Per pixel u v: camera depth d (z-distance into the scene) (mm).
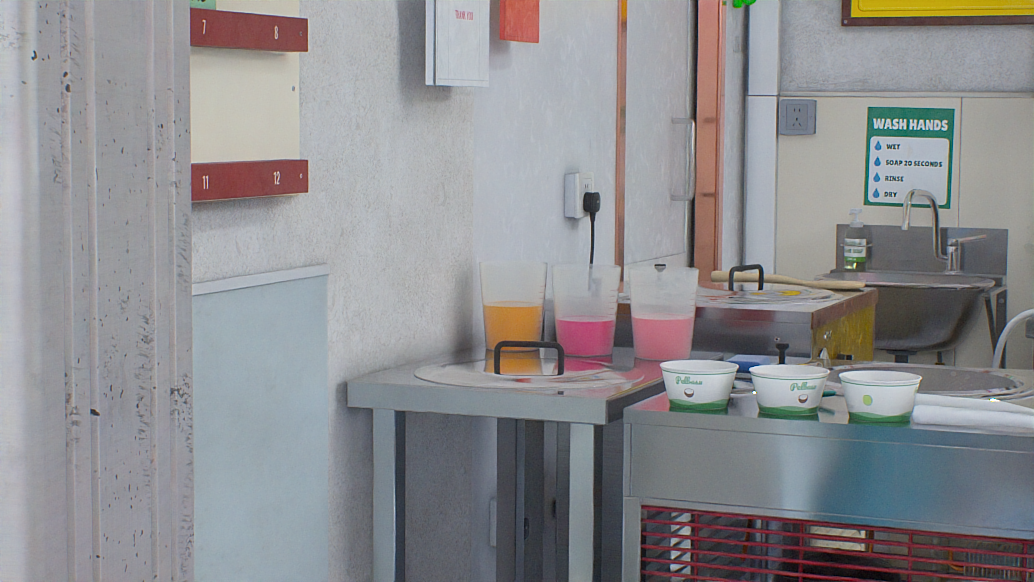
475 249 3365
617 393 2792
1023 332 4639
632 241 4330
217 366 2592
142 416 586
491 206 3421
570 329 3202
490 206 3417
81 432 538
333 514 2922
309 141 2804
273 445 2740
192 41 2419
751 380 2994
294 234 2775
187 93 620
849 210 4697
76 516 536
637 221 4356
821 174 4797
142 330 584
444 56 3057
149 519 594
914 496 2600
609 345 3221
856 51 4745
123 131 565
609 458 3530
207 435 2577
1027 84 4595
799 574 2678
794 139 4816
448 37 3067
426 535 3230
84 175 536
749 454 2684
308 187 2807
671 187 4569
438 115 3203
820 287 3789
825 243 4807
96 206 546
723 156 4676
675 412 2720
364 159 2966
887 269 4742
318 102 2824
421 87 3139
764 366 2779
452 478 3317
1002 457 2550
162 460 604
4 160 501
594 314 3514
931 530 2599
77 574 538
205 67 2516
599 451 2813
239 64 2593
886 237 4736
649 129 4404
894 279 4663
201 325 2551
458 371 2946
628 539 2764
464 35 3123
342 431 2937
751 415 2694
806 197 4816
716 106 4635
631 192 4310
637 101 4321
